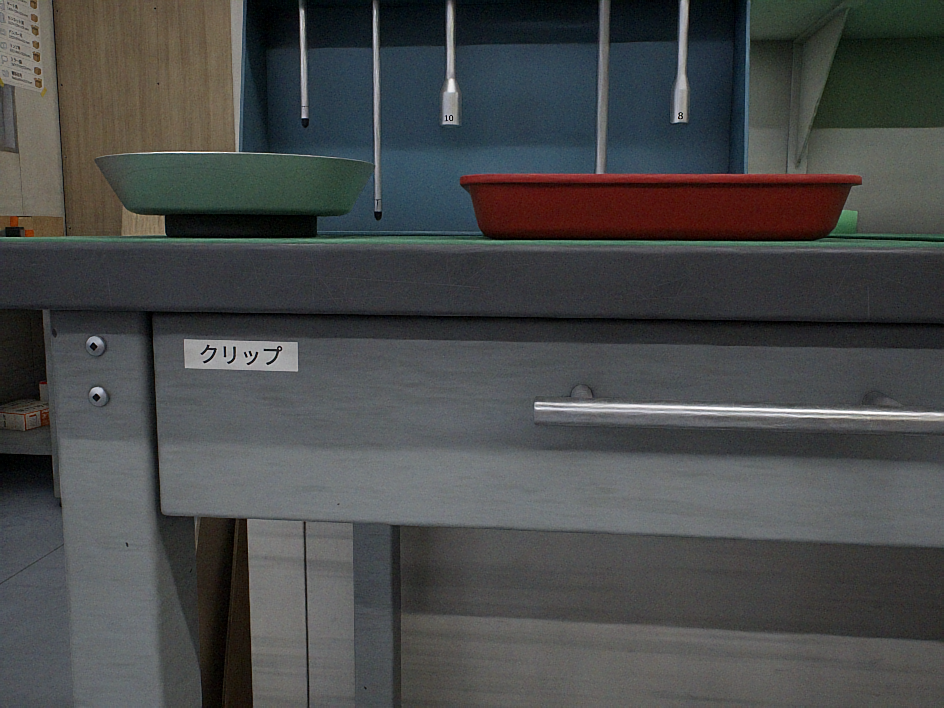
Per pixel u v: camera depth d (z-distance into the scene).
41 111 3.665
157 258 0.385
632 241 0.373
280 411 0.420
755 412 0.351
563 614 1.140
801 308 0.357
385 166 0.707
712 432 0.398
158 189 0.430
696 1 0.663
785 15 0.896
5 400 3.468
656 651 1.133
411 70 0.695
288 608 1.184
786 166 1.032
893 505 0.393
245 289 0.383
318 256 0.377
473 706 1.173
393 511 0.421
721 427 0.355
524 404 0.406
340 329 0.411
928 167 1.014
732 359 0.392
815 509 0.397
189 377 0.423
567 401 0.362
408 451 0.416
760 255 0.356
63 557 2.295
